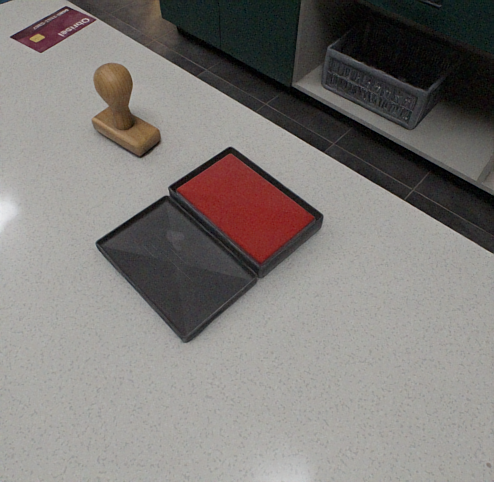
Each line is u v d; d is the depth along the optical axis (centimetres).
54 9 55.3
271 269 33.6
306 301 32.5
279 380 29.2
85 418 27.7
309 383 29.1
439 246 35.4
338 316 31.9
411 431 27.5
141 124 40.8
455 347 30.6
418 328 31.4
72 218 36.7
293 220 35.0
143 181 39.1
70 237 35.6
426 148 155.8
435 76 171.6
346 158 166.5
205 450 26.8
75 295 32.6
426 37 179.9
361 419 27.9
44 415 27.8
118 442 27.0
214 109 44.7
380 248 35.3
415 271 34.1
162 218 36.4
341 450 26.8
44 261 34.3
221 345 30.5
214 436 27.2
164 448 26.8
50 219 36.6
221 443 27.0
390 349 30.5
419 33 180.8
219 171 38.0
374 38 195.0
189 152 41.2
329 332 31.2
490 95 173.0
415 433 27.4
